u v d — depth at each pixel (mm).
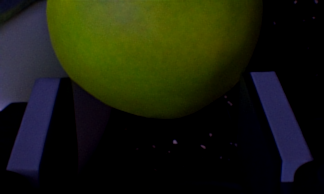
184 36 176
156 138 281
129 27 175
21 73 208
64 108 123
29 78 210
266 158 108
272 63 241
